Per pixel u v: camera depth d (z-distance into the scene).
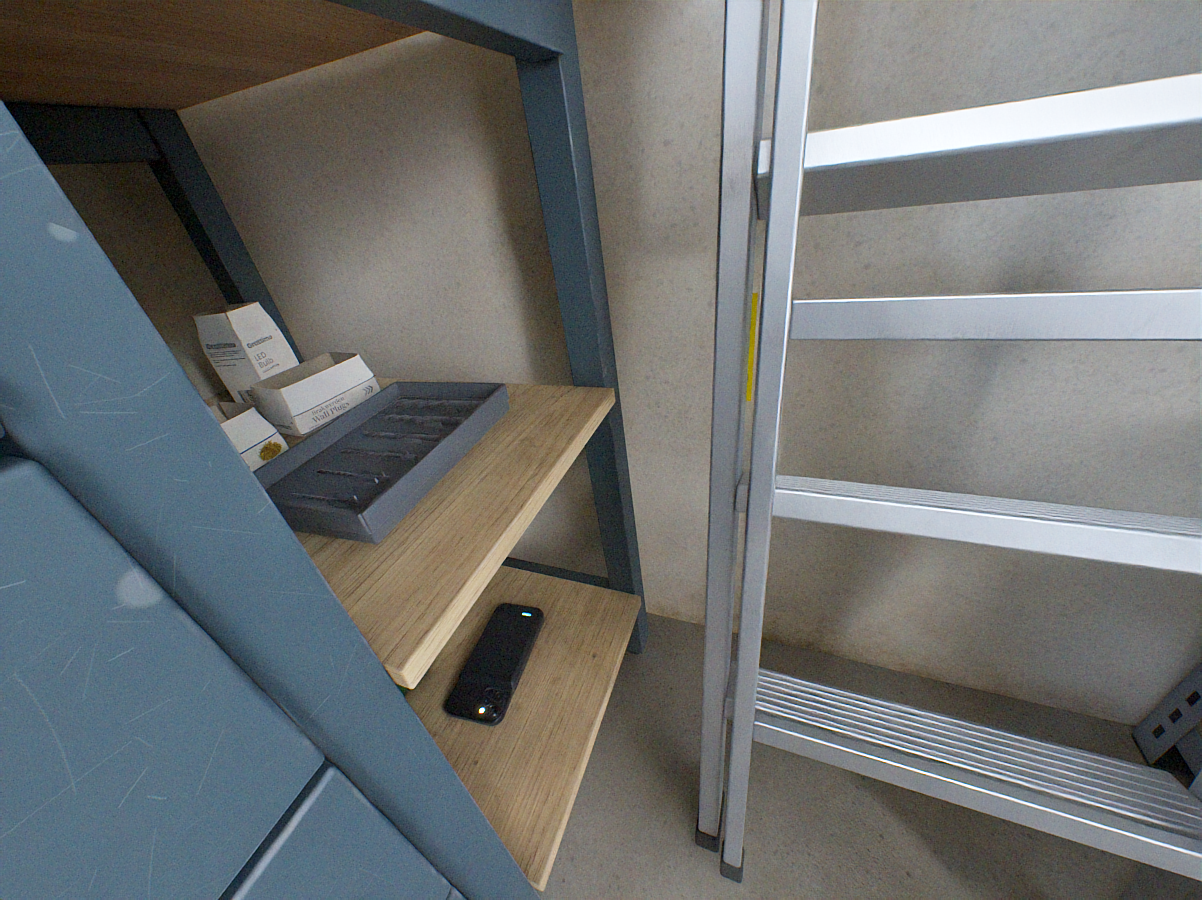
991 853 0.500
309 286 0.683
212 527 0.150
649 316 0.517
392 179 0.538
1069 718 0.600
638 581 0.677
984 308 0.235
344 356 0.539
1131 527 0.273
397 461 0.377
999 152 0.232
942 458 0.486
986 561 0.533
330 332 0.721
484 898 0.332
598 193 0.464
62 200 0.113
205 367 0.648
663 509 0.672
